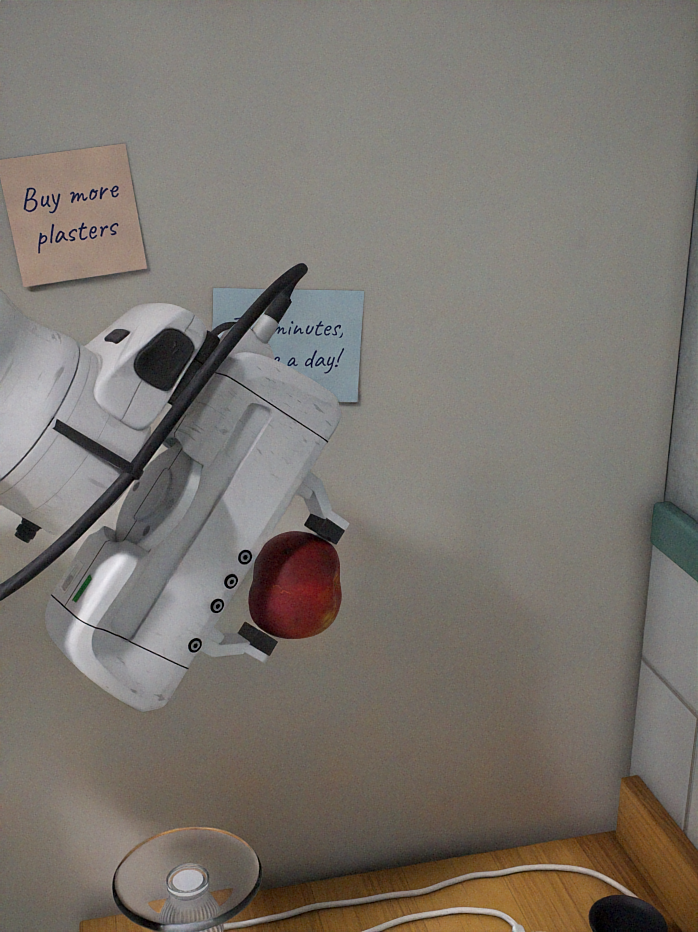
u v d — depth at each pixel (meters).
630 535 0.852
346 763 0.863
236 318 0.723
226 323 0.594
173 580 0.585
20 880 0.830
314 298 0.730
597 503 0.836
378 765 0.870
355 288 0.736
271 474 0.604
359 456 0.777
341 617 0.818
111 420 0.530
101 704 0.796
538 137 0.730
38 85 0.650
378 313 0.745
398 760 0.873
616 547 0.853
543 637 0.866
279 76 0.679
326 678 0.832
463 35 0.696
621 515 0.844
